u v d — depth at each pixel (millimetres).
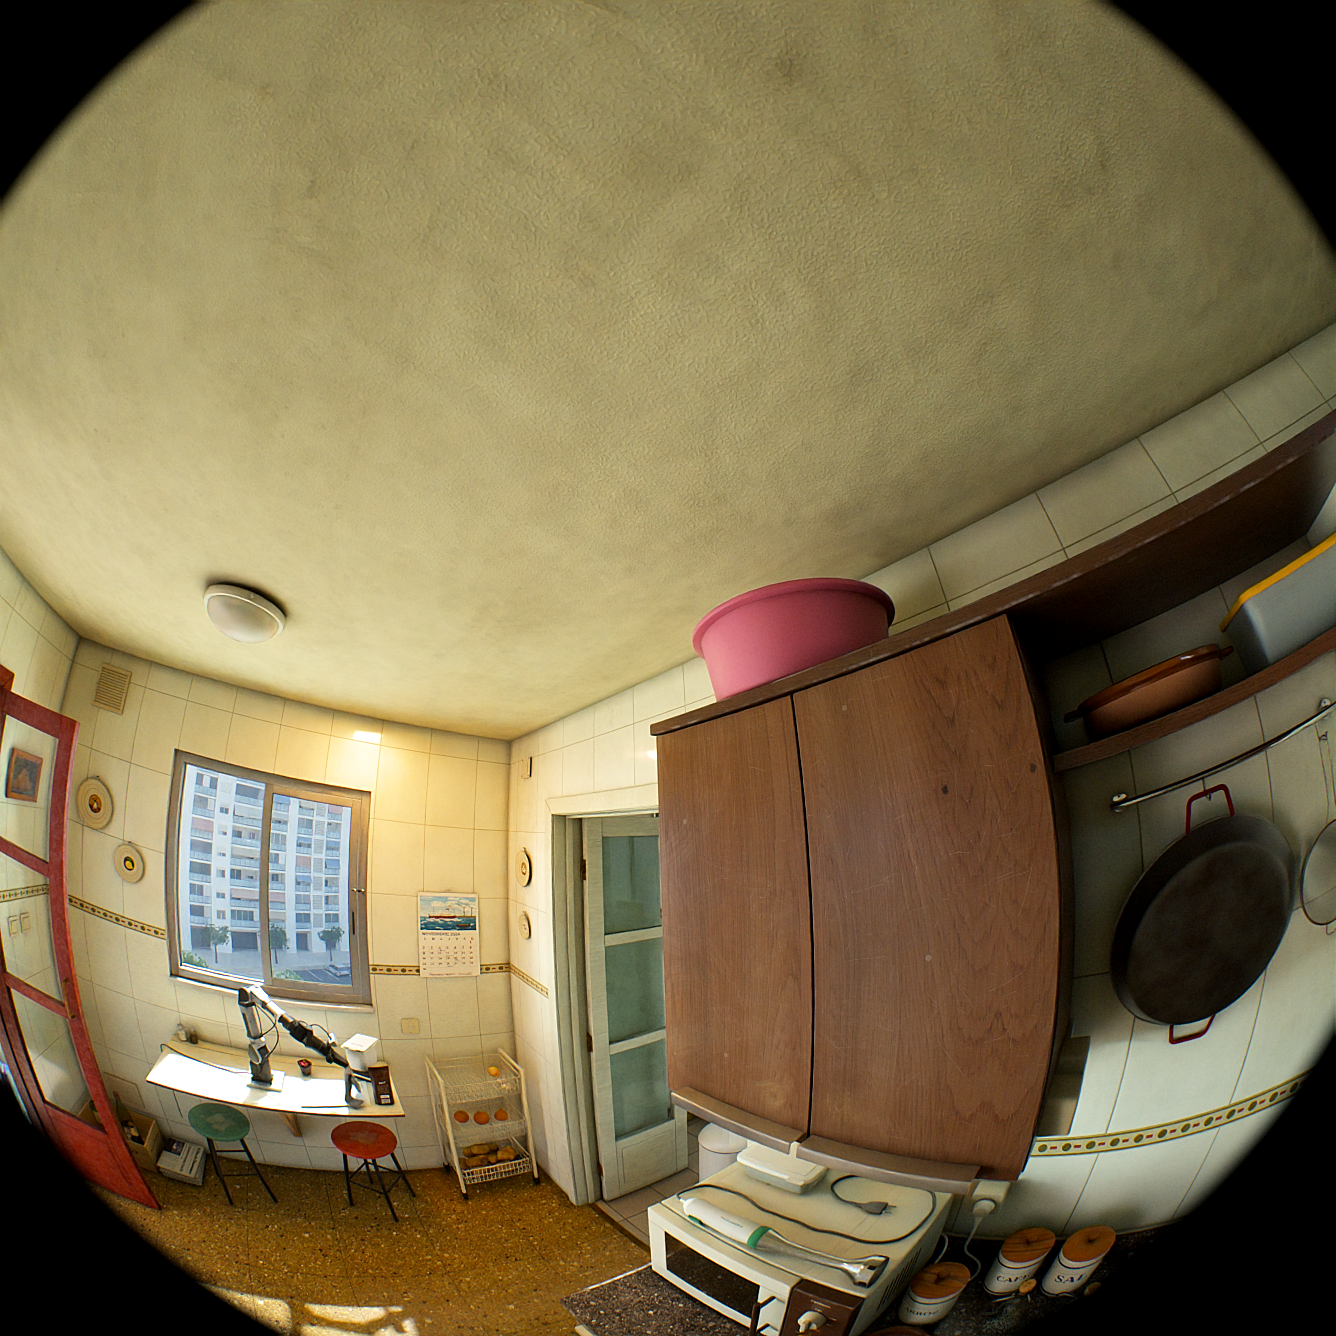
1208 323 178
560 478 625
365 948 1472
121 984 547
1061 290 274
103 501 424
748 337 422
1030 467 556
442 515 676
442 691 1513
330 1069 995
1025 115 106
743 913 555
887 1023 344
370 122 153
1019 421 476
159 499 485
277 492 560
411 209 250
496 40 112
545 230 300
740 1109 423
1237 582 275
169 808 1109
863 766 483
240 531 625
